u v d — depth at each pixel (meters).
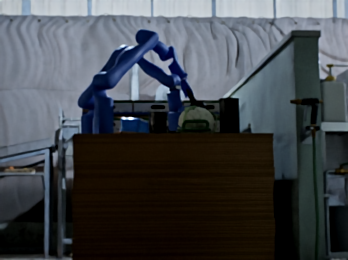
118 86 9.925
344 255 4.092
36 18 10.009
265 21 10.288
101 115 4.122
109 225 3.959
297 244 3.956
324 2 10.515
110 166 3.993
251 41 10.121
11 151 8.353
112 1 10.268
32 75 9.869
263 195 4.035
